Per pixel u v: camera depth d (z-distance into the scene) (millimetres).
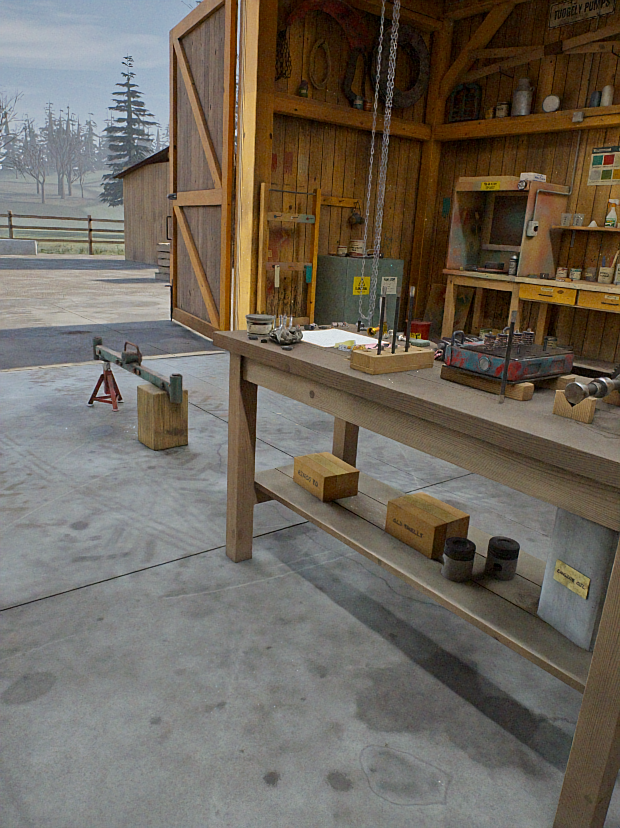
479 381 1453
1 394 4051
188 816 1234
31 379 4463
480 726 1509
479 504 2789
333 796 1298
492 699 1602
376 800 1294
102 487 2737
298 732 1461
